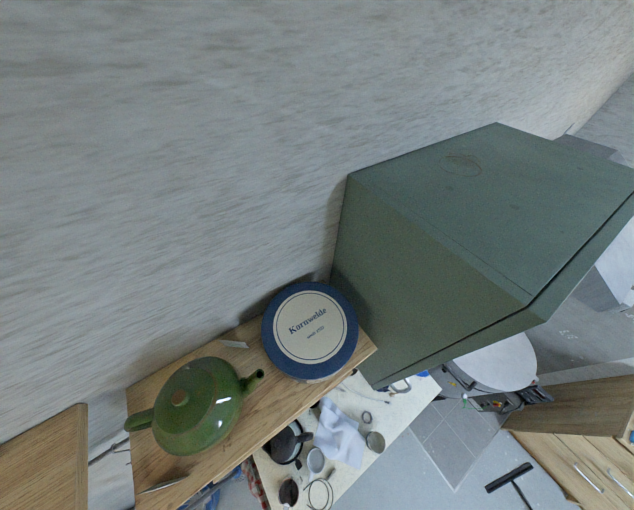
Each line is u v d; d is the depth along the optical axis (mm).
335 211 393
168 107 169
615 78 831
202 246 279
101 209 190
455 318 276
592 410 1311
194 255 282
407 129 348
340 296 452
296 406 390
